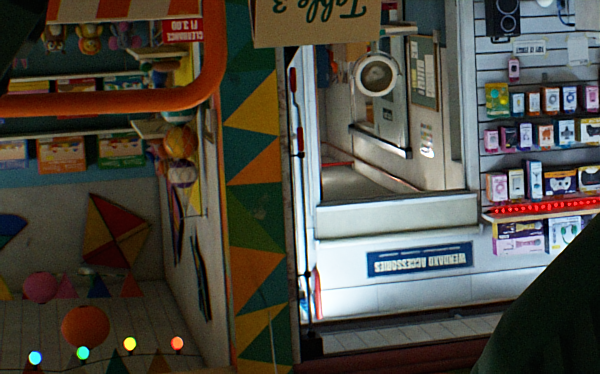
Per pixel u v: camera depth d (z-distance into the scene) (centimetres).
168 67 604.4
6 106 182.1
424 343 589.5
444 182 953.4
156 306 768.0
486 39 794.1
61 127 811.2
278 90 532.5
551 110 798.7
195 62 590.9
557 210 804.4
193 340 691.6
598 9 603.7
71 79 794.6
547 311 14.9
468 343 570.8
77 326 604.5
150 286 820.5
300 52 758.9
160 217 837.3
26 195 807.8
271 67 520.6
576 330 14.4
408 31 484.6
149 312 754.0
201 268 613.5
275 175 524.6
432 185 986.7
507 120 804.2
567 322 14.6
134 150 810.4
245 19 515.5
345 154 1261.6
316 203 767.1
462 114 800.9
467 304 659.1
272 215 525.5
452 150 937.7
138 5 181.7
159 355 576.3
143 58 635.7
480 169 799.7
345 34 102.9
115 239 826.9
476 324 617.9
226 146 517.1
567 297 14.7
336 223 770.3
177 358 658.1
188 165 576.9
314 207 763.7
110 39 807.9
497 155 802.7
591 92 804.6
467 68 791.4
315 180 765.8
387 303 787.1
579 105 815.2
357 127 1206.2
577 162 820.7
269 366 530.1
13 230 805.1
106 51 816.8
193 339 693.2
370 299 783.3
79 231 820.6
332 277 775.6
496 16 774.5
